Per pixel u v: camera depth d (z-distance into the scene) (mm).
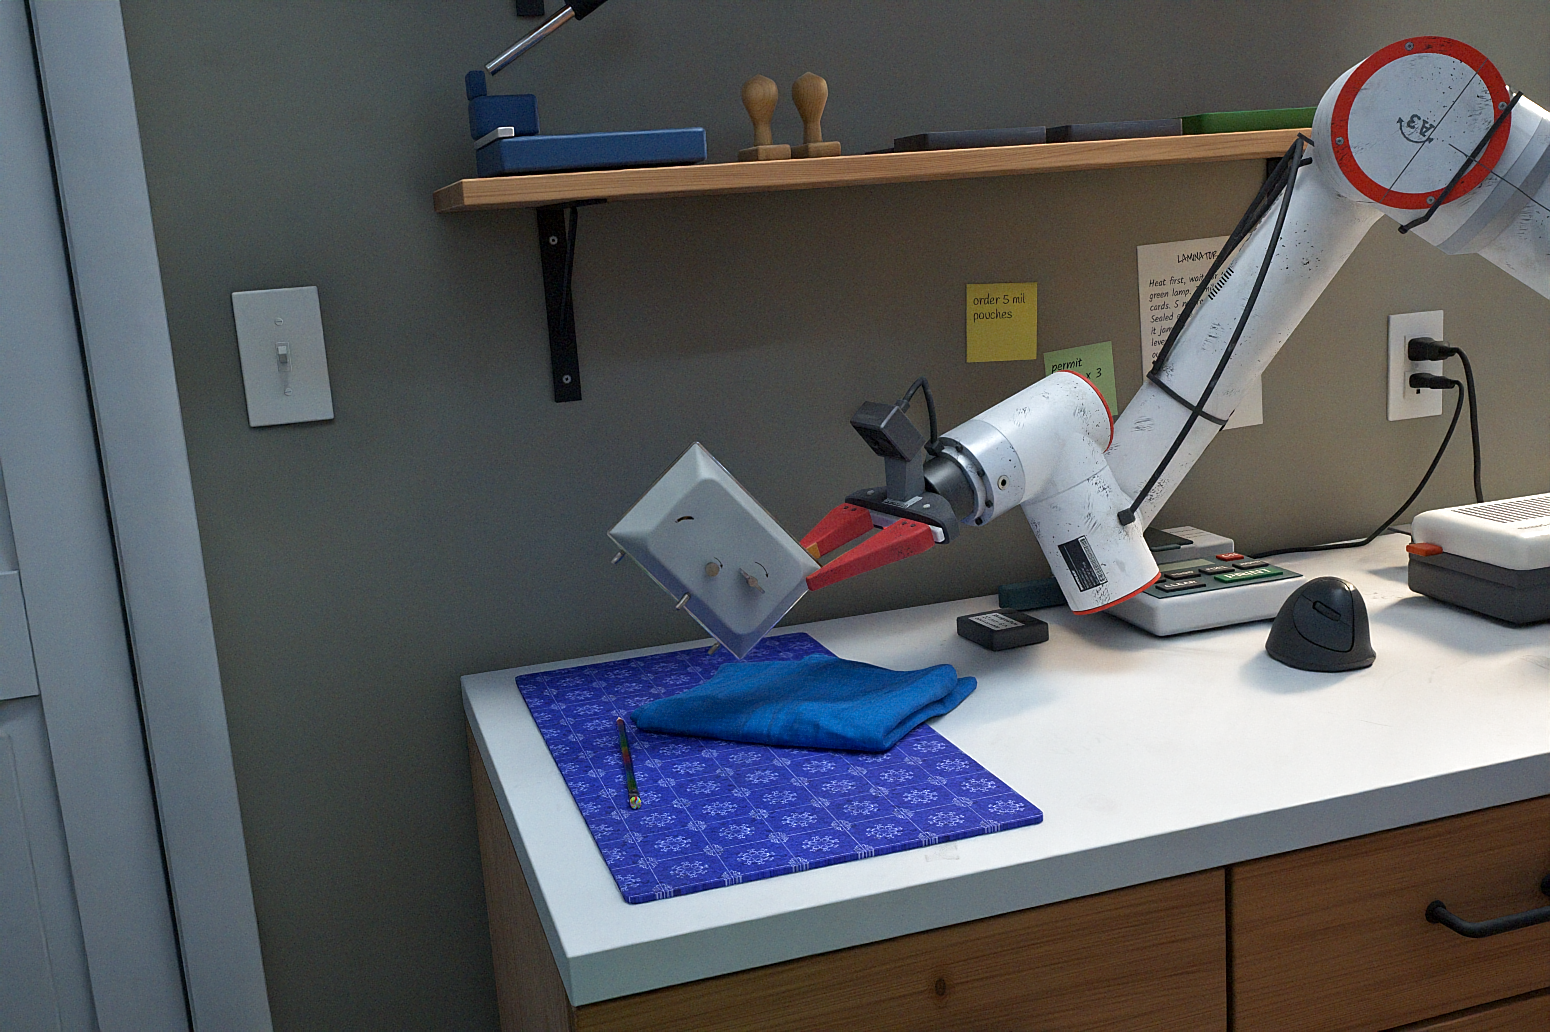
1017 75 1452
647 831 978
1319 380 1613
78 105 1205
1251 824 952
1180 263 1538
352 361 1312
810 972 882
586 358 1373
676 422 1408
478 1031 1450
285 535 1320
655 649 1410
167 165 1243
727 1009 870
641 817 1002
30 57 1212
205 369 1278
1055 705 1177
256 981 1361
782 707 1126
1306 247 1227
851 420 1160
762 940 862
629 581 1421
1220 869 959
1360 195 1087
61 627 1291
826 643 1390
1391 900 1004
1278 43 1531
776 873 908
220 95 1246
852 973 890
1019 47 1448
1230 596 1334
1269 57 1530
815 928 871
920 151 1241
